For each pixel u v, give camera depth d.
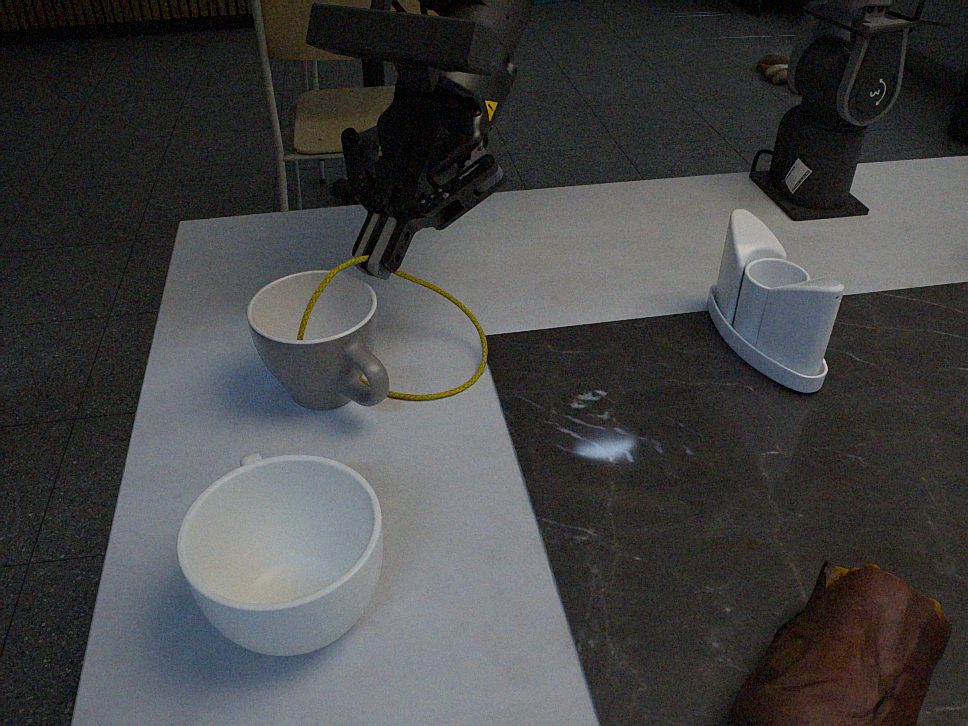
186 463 0.517
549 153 2.879
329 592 0.359
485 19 0.553
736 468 0.510
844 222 0.771
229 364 0.598
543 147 2.920
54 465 1.660
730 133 3.030
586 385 0.575
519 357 0.600
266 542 0.440
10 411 1.793
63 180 2.728
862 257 0.719
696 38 3.980
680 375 0.584
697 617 0.424
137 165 2.817
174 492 0.497
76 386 1.862
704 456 0.519
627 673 0.399
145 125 3.107
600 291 0.675
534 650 0.412
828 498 0.490
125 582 0.444
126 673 0.400
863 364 0.593
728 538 0.466
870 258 0.718
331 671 0.403
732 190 0.823
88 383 1.871
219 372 0.591
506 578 0.448
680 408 0.555
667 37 3.989
